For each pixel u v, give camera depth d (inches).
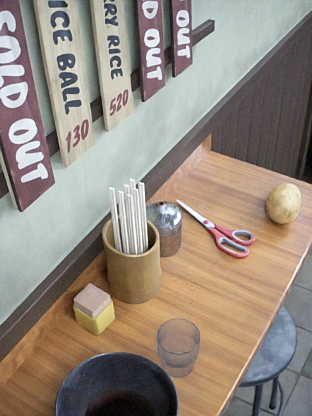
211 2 39.17
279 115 70.43
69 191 31.01
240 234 39.77
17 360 30.64
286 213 38.77
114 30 27.31
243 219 41.16
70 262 32.76
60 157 29.00
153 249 32.33
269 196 39.88
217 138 50.80
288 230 40.06
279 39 58.69
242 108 54.63
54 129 27.60
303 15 65.09
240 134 57.01
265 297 35.09
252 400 66.40
